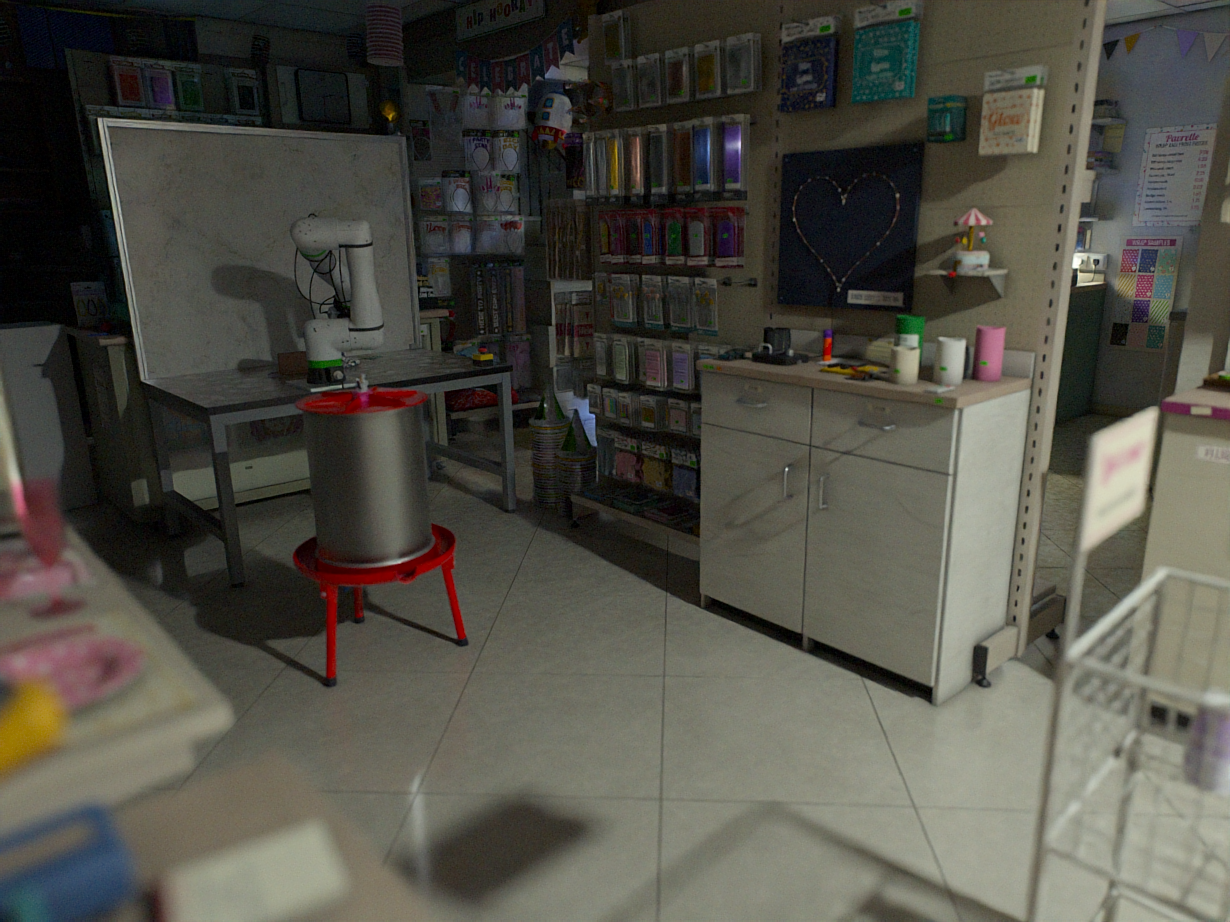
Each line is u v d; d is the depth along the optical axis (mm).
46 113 5556
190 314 3902
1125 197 5822
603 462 3958
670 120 3376
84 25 5622
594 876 1889
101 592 1192
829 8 2790
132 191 3667
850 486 2580
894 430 2435
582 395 4055
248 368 4078
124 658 966
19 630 1084
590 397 3851
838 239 2895
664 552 3723
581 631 3014
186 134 3762
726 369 2839
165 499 3905
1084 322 5868
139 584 3474
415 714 2520
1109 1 5064
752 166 3126
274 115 5303
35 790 803
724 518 2992
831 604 2714
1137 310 5882
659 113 3412
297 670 2781
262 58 5052
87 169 4784
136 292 3745
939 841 1982
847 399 2531
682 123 3214
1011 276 2517
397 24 3957
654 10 3335
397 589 3385
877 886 1851
